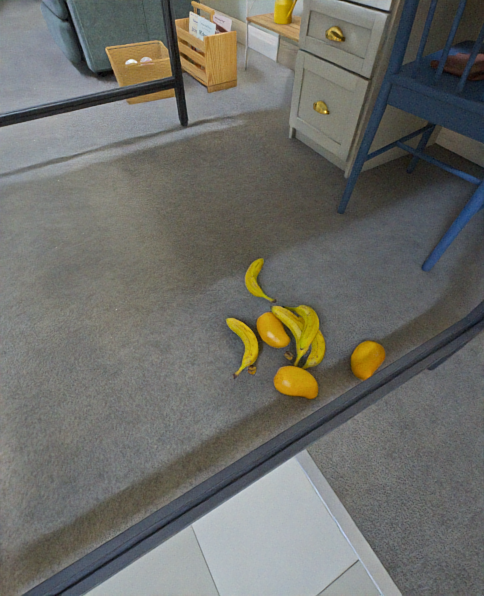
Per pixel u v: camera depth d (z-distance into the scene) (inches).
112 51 72.40
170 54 55.33
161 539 17.39
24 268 41.50
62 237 45.01
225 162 56.18
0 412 30.25
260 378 31.87
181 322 36.06
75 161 57.15
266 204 48.80
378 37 37.83
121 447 28.20
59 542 24.20
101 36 71.61
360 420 29.24
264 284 39.22
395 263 40.97
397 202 48.57
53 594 16.36
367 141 38.72
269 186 51.62
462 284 38.69
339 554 23.48
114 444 28.36
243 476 19.16
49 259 42.42
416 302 37.18
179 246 43.53
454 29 27.30
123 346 34.32
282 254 42.29
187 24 75.37
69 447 28.27
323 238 44.02
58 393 31.28
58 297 38.52
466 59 32.69
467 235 43.90
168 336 34.98
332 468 26.90
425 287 38.51
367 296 37.84
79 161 57.13
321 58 46.76
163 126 64.72
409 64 34.66
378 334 34.68
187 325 35.80
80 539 24.29
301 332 32.96
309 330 31.70
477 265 40.52
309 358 32.05
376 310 36.60
